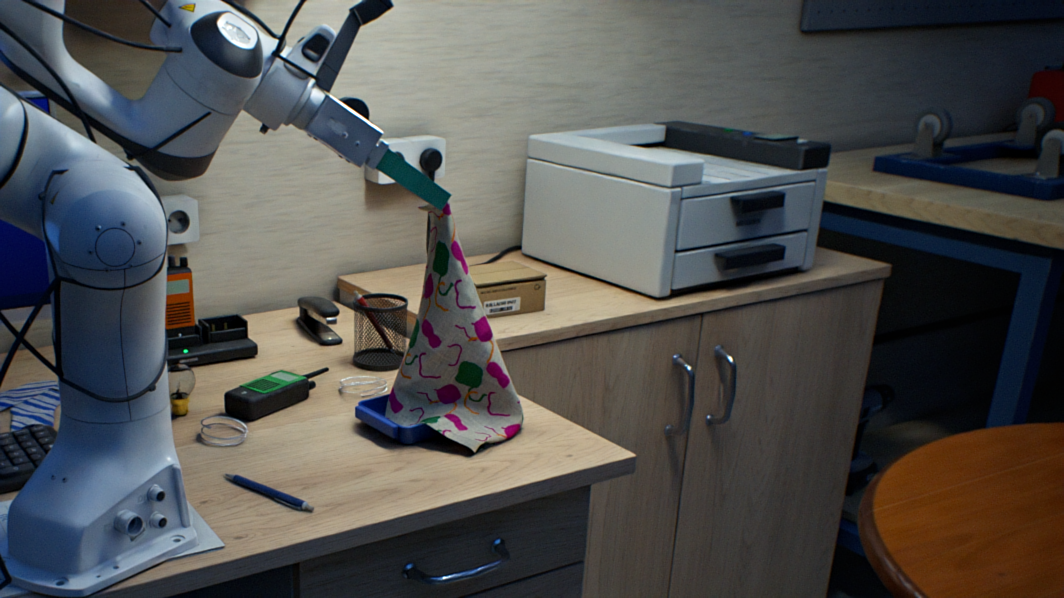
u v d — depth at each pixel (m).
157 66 1.750
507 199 2.148
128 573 1.112
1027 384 1.960
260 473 1.343
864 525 1.196
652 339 1.836
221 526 1.218
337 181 1.965
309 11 1.836
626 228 1.873
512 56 2.046
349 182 1.976
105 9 1.685
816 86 2.431
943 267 2.855
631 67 2.181
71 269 0.989
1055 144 2.018
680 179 1.777
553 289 1.922
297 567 1.264
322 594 1.288
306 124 1.303
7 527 1.132
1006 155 2.416
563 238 2.016
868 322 2.083
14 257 1.472
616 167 1.865
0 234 1.457
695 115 2.298
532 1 2.027
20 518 1.110
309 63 1.268
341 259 2.021
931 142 2.223
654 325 1.827
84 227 0.969
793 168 1.916
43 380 1.650
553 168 2.003
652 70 2.207
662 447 1.934
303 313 1.874
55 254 1.001
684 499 2.008
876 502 1.233
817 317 2.011
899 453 2.652
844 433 2.163
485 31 2.002
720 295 1.878
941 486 1.269
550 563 1.448
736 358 1.947
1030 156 2.424
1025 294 1.916
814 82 2.424
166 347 1.134
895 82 2.543
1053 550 1.131
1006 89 2.734
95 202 0.971
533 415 1.505
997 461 1.330
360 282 1.976
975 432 1.411
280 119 1.285
